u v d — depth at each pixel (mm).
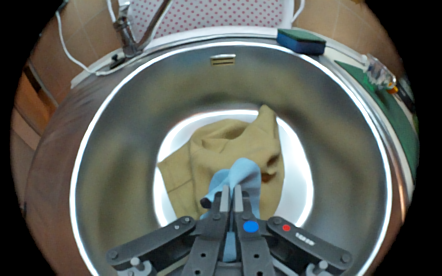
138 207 166
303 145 224
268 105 275
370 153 77
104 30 185
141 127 214
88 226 67
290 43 160
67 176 78
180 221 69
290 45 163
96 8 113
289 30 160
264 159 162
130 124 187
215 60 212
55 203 62
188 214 191
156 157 244
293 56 170
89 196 89
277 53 183
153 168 230
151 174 222
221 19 215
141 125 213
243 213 74
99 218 88
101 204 102
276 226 59
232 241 132
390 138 55
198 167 177
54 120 182
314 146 198
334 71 134
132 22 154
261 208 162
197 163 179
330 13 139
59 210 56
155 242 51
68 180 75
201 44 197
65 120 153
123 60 224
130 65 195
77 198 72
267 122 234
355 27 126
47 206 58
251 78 242
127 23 145
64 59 183
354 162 105
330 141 158
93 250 52
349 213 85
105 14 145
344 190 113
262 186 174
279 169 213
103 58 255
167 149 260
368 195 66
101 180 116
